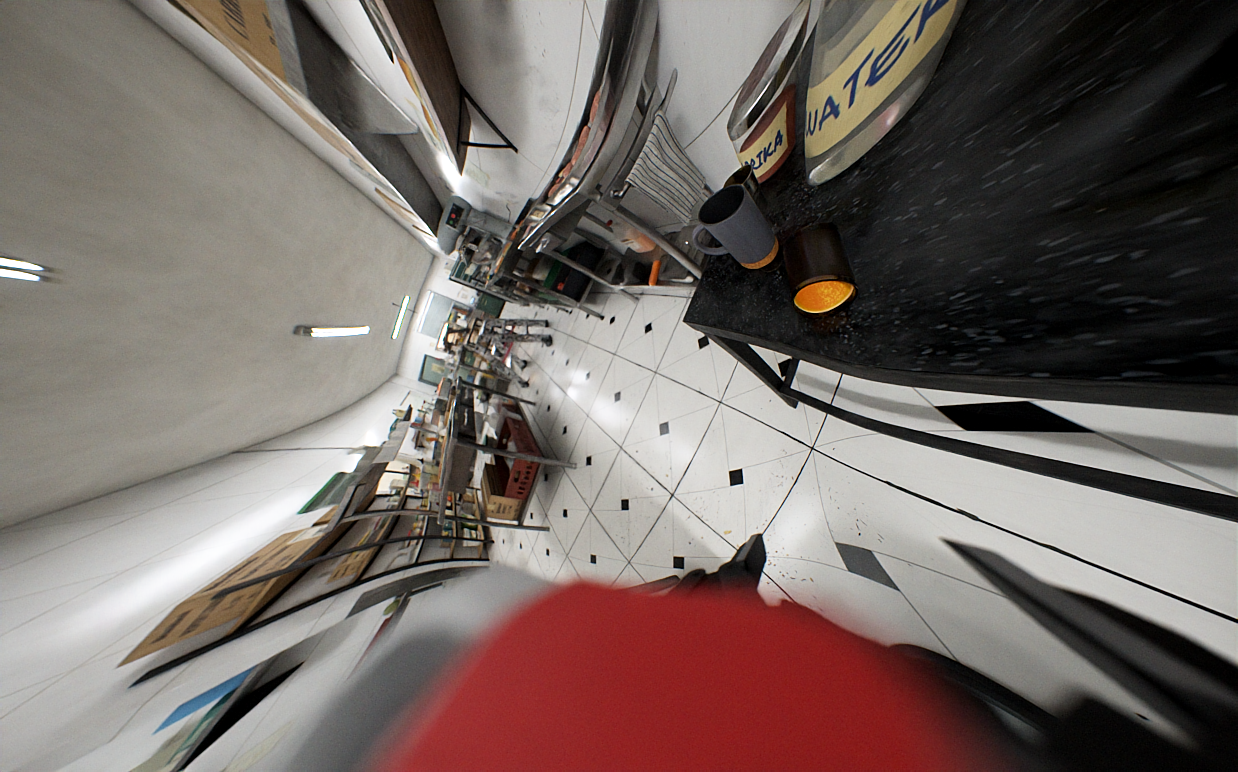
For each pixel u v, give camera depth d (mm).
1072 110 203
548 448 2189
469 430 1440
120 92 2006
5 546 2397
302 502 2703
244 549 2358
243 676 2428
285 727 2959
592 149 554
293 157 2560
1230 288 157
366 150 1258
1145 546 435
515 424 1969
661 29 544
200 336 2416
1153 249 167
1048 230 184
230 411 2834
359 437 3759
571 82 683
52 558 2337
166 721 2337
